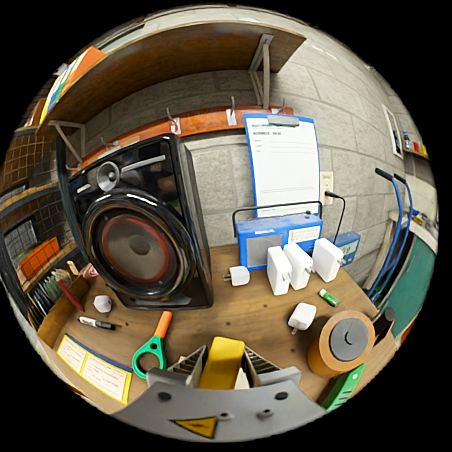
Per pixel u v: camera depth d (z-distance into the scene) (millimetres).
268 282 287
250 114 283
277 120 279
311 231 283
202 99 311
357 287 177
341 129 311
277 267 223
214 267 374
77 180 138
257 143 313
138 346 158
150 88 281
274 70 235
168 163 149
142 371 109
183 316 232
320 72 204
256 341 164
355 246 392
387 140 249
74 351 77
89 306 227
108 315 216
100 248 172
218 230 469
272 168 336
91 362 79
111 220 158
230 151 378
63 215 445
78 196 147
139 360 129
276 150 317
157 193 160
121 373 89
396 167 300
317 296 210
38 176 333
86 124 298
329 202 381
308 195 360
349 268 570
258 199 368
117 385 59
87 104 192
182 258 174
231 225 463
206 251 317
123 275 206
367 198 409
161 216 153
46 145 249
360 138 305
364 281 659
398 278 271
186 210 168
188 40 103
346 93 219
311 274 271
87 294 269
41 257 232
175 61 182
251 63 212
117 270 202
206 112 313
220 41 117
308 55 161
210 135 358
